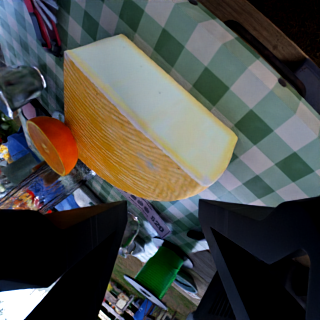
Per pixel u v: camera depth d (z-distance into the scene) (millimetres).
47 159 229
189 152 166
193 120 187
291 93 181
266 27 668
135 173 197
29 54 327
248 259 72
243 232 59
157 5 172
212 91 191
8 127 3798
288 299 58
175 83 202
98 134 195
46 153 219
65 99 196
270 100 170
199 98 201
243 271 67
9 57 376
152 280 382
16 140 953
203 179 158
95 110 176
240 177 229
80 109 189
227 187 248
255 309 55
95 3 201
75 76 167
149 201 369
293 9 769
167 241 432
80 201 610
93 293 53
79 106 188
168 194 187
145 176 191
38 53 310
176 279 533
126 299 8734
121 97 163
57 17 242
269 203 229
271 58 238
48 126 196
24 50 330
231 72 173
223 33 176
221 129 197
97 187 478
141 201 386
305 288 231
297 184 198
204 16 176
